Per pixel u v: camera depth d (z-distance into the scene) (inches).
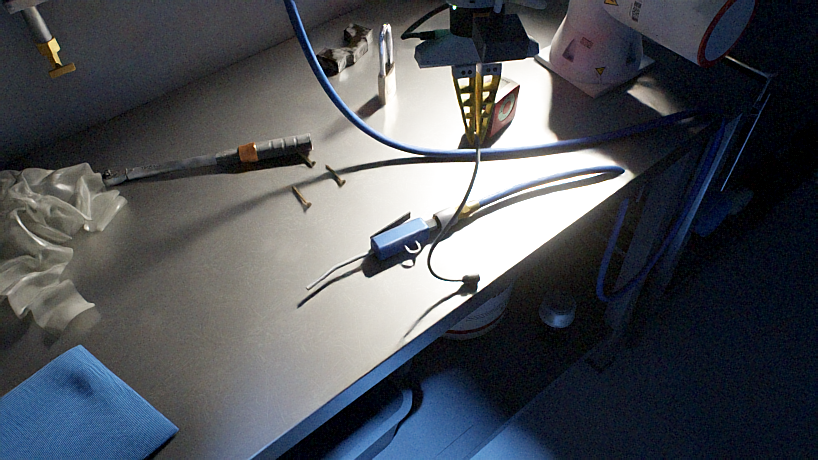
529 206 37.51
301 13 47.82
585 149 40.42
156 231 36.67
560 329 61.87
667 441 65.62
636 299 62.72
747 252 80.41
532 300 67.27
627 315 64.13
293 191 38.48
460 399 60.49
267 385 30.64
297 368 31.17
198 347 31.97
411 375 62.08
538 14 49.78
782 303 75.72
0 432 28.98
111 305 33.59
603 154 40.12
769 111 49.63
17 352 31.96
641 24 38.64
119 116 42.89
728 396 68.59
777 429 66.35
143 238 36.36
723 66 45.39
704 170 46.51
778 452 64.89
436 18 49.65
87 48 39.45
